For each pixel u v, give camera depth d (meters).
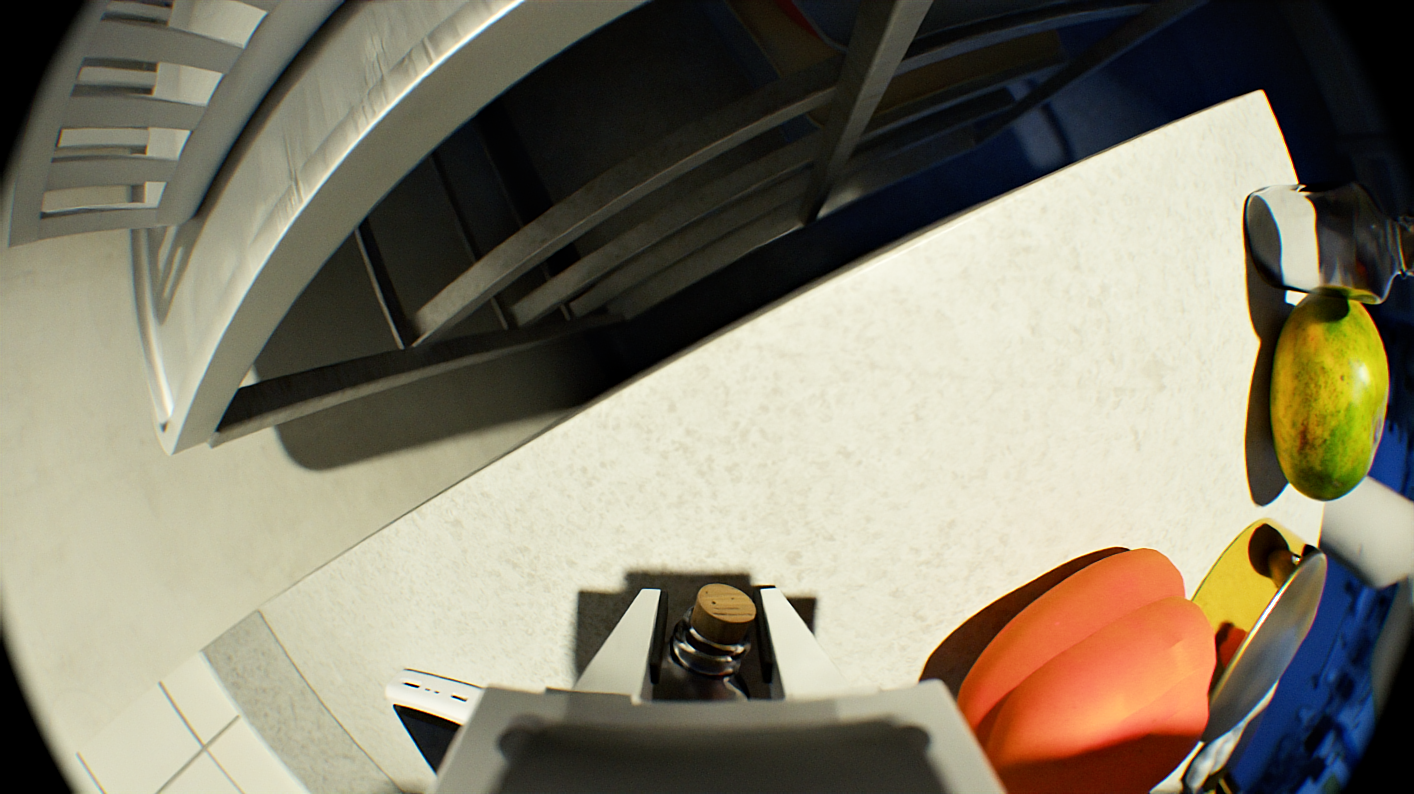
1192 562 0.117
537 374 0.725
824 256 0.962
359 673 0.183
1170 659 0.066
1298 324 0.072
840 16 0.270
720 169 0.807
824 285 0.119
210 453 0.210
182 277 0.117
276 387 0.203
